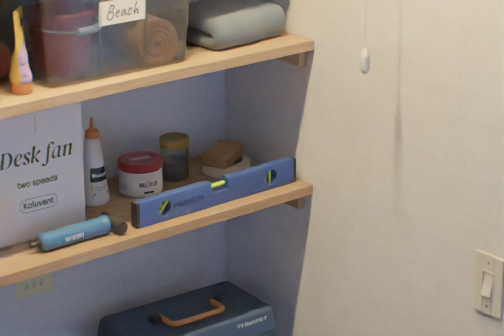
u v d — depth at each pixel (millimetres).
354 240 3170
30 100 2718
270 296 3458
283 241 3377
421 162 2954
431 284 2997
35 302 3230
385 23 2963
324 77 3150
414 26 2896
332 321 3285
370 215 3112
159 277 3449
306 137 3238
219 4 3153
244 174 3155
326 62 3135
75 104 2921
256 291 3500
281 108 3291
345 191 3164
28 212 2914
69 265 2860
